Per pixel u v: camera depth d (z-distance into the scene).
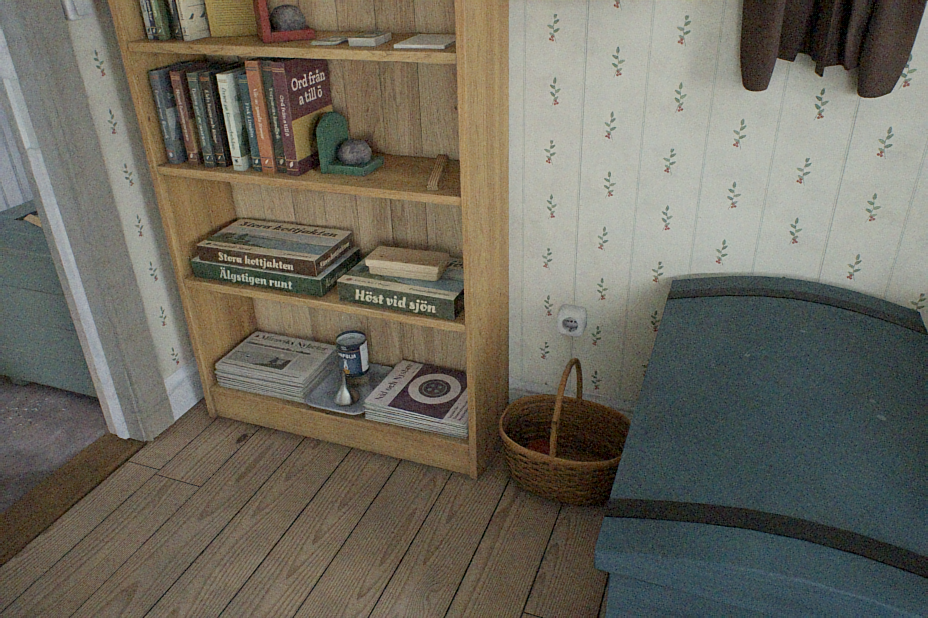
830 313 1.407
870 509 0.949
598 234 1.691
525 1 1.514
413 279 1.700
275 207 1.962
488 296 1.672
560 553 1.593
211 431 2.014
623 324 1.774
